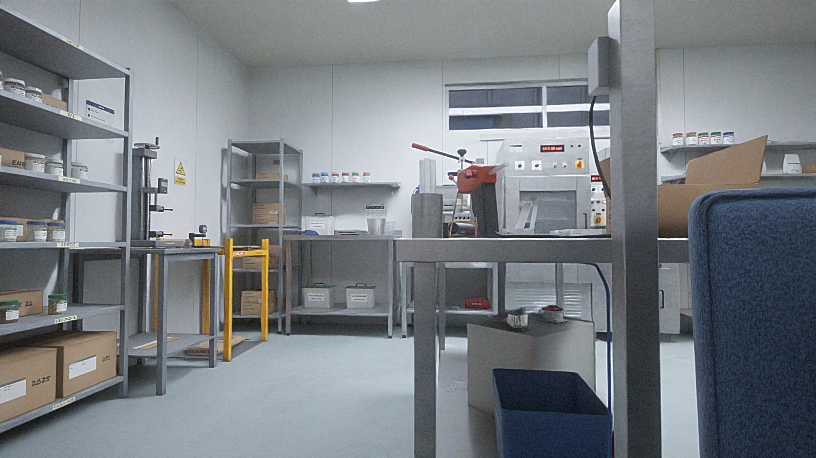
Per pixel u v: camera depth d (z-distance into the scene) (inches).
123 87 109.69
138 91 115.00
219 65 155.66
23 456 64.91
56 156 90.92
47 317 74.69
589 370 64.03
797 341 14.42
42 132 86.99
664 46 157.33
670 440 70.41
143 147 111.43
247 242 176.22
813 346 14.25
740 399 14.90
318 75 174.85
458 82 168.07
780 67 154.61
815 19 138.05
